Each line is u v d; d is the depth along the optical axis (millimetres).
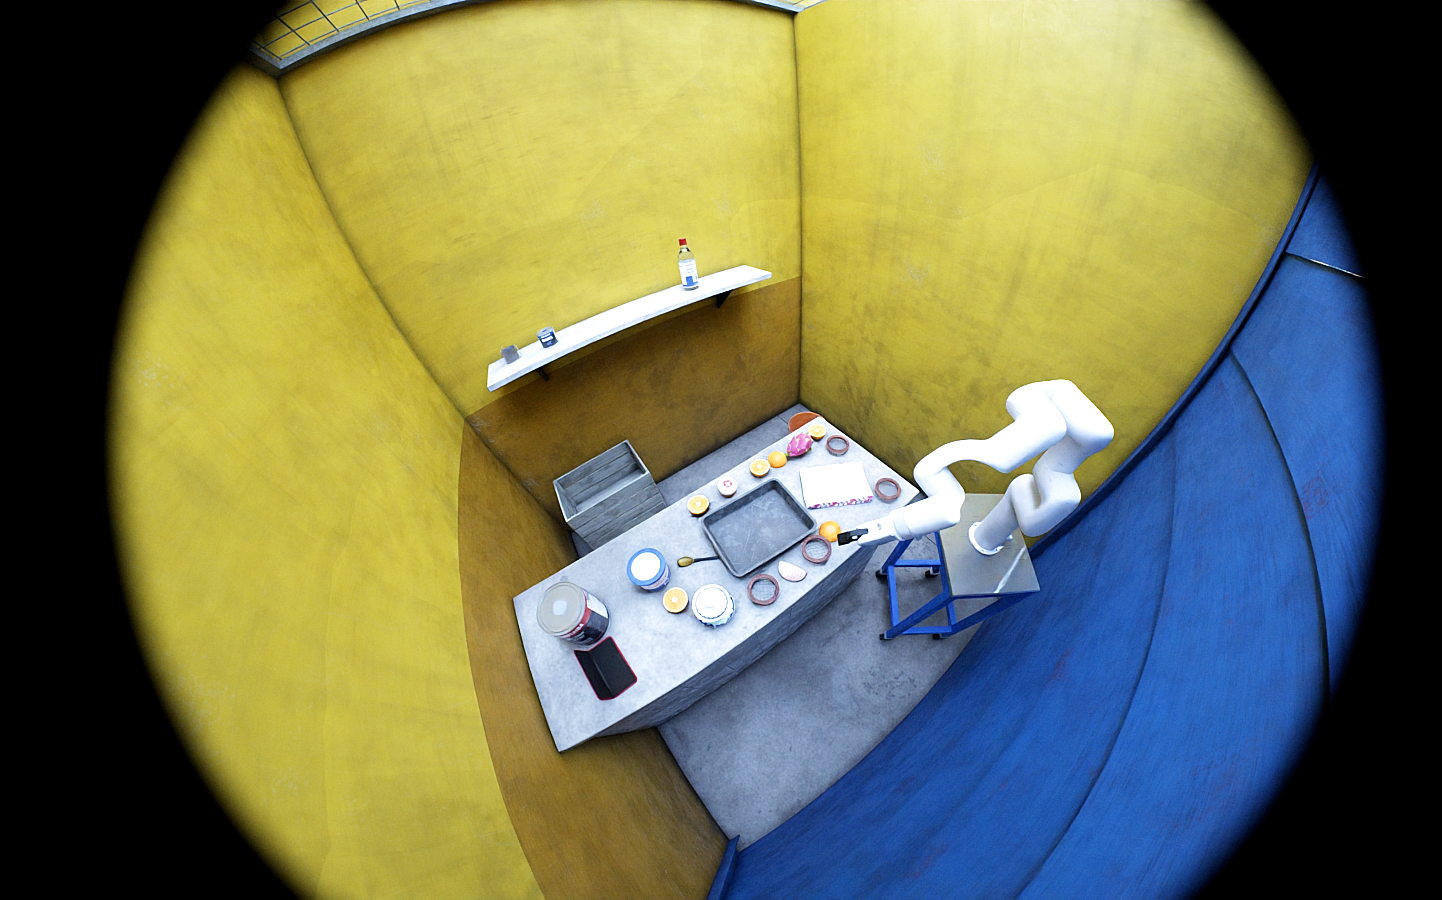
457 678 457
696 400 2033
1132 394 735
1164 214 418
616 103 838
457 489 891
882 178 1137
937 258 1165
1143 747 170
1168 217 412
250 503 190
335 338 482
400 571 473
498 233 907
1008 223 848
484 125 647
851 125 1071
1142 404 713
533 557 1230
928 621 1435
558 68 648
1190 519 357
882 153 1060
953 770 515
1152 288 549
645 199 1156
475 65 496
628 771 757
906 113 868
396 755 228
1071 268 748
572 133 833
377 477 523
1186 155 280
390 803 165
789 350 2273
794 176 1453
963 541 917
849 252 1528
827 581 1105
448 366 1048
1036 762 328
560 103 738
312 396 376
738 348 1986
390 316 795
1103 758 218
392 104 420
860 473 1091
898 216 1194
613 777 671
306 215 368
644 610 841
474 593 698
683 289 1439
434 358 993
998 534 804
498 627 712
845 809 700
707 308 1684
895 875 300
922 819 423
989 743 503
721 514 1024
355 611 315
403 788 199
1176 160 311
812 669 1358
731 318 1818
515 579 971
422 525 624
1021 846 197
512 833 287
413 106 467
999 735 499
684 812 800
